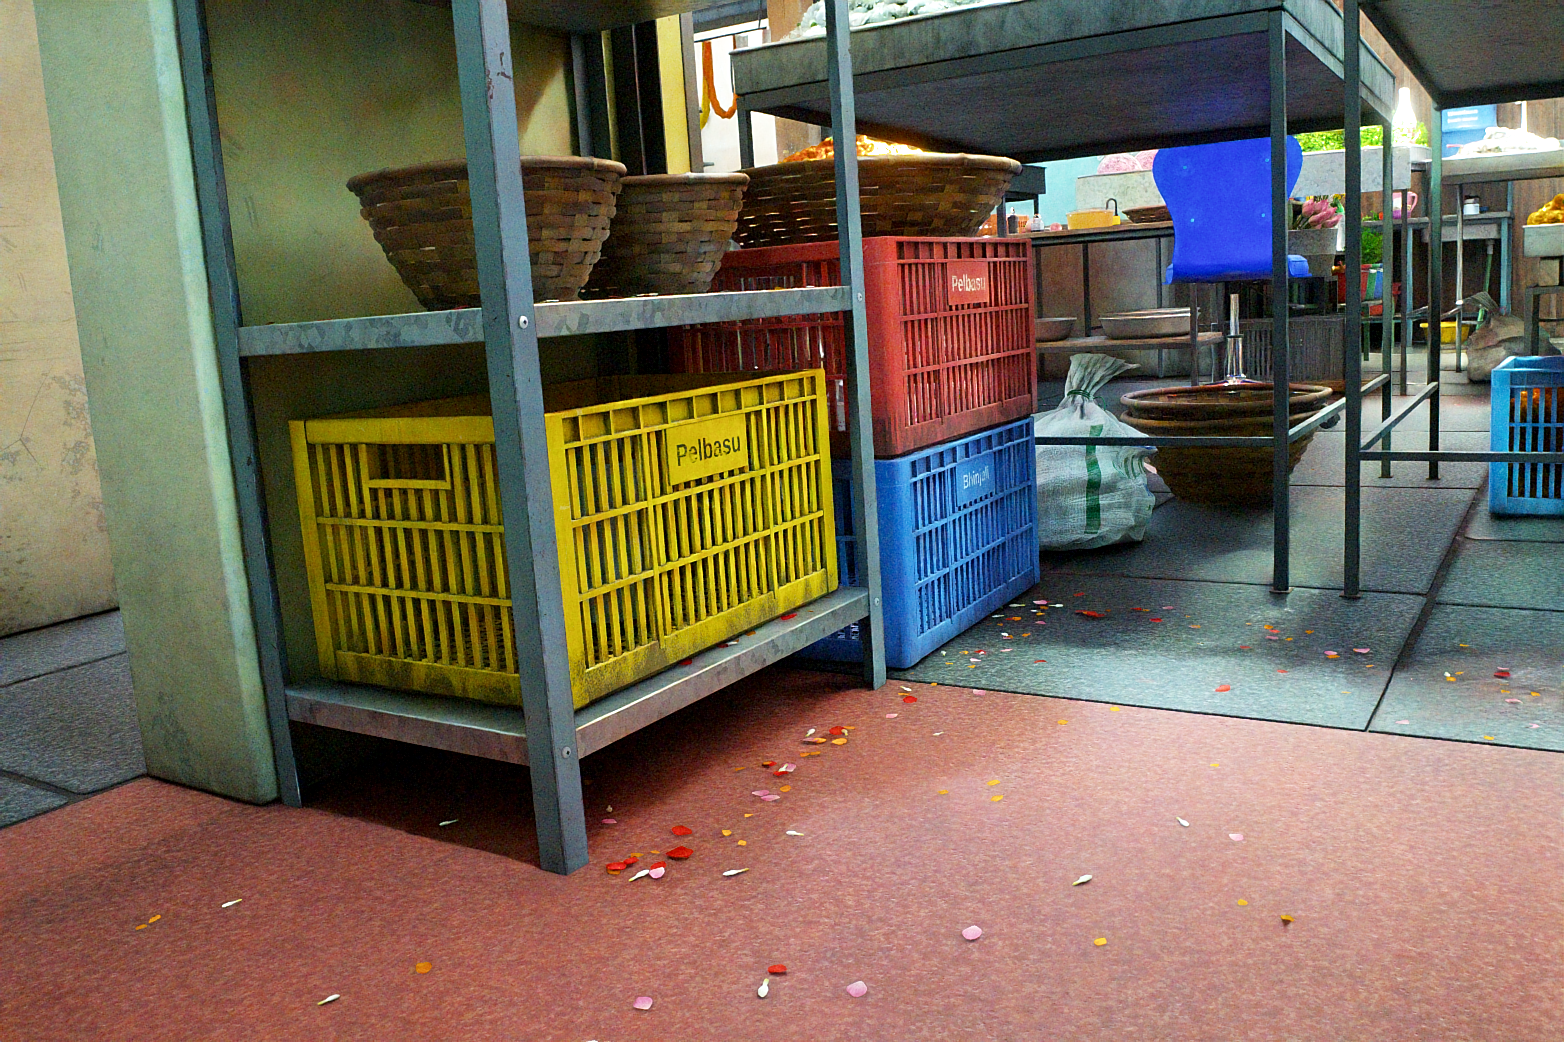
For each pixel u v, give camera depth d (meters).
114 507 1.446
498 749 1.203
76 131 1.358
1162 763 1.356
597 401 1.771
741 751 1.482
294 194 1.402
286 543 1.412
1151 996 0.915
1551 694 1.466
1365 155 4.727
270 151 1.374
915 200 1.750
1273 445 1.998
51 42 1.356
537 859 1.222
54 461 2.388
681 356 1.835
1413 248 7.880
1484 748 1.327
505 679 1.247
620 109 1.850
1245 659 1.688
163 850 1.295
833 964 0.993
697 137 2.015
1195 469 2.794
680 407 1.362
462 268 1.230
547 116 1.734
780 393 1.530
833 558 1.641
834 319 2.249
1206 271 4.025
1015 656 1.776
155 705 1.475
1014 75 2.323
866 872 1.149
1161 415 2.785
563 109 1.760
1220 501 2.829
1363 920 0.998
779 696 1.678
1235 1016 0.882
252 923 1.122
